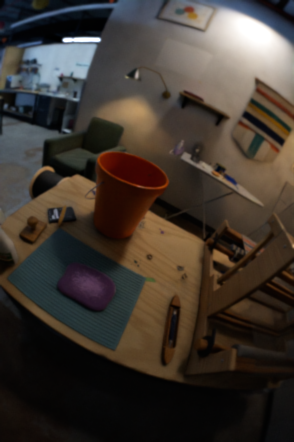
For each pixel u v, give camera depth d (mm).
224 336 480
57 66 2846
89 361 793
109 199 527
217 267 752
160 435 449
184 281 626
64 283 441
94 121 1888
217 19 777
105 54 1429
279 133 1313
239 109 1390
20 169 1913
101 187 525
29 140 2642
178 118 1705
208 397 725
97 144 2007
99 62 1514
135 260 623
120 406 601
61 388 585
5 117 3382
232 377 350
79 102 1922
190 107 1585
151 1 795
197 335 438
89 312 418
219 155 1776
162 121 1786
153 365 356
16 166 1928
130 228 637
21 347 674
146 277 583
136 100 1724
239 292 382
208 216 2259
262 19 521
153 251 690
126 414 561
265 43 750
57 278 455
